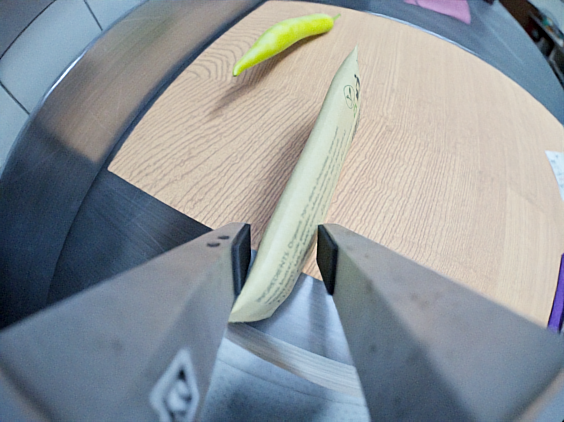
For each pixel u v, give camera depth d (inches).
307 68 7.88
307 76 7.71
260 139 6.88
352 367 4.47
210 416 2.42
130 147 7.57
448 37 8.66
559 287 3.55
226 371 2.69
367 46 8.22
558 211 4.62
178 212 6.41
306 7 10.15
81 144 6.24
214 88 8.03
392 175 6.03
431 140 6.29
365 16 9.40
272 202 6.14
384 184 5.97
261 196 6.23
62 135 5.31
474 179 5.68
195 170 6.77
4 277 3.63
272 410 2.42
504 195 5.34
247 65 6.22
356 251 2.57
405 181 5.93
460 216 5.38
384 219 5.65
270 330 5.08
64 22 3.71
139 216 6.53
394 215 5.65
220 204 6.28
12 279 4.03
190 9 7.50
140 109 8.21
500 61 7.94
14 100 3.43
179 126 7.53
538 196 5.05
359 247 2.72
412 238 5.38
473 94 6.89
